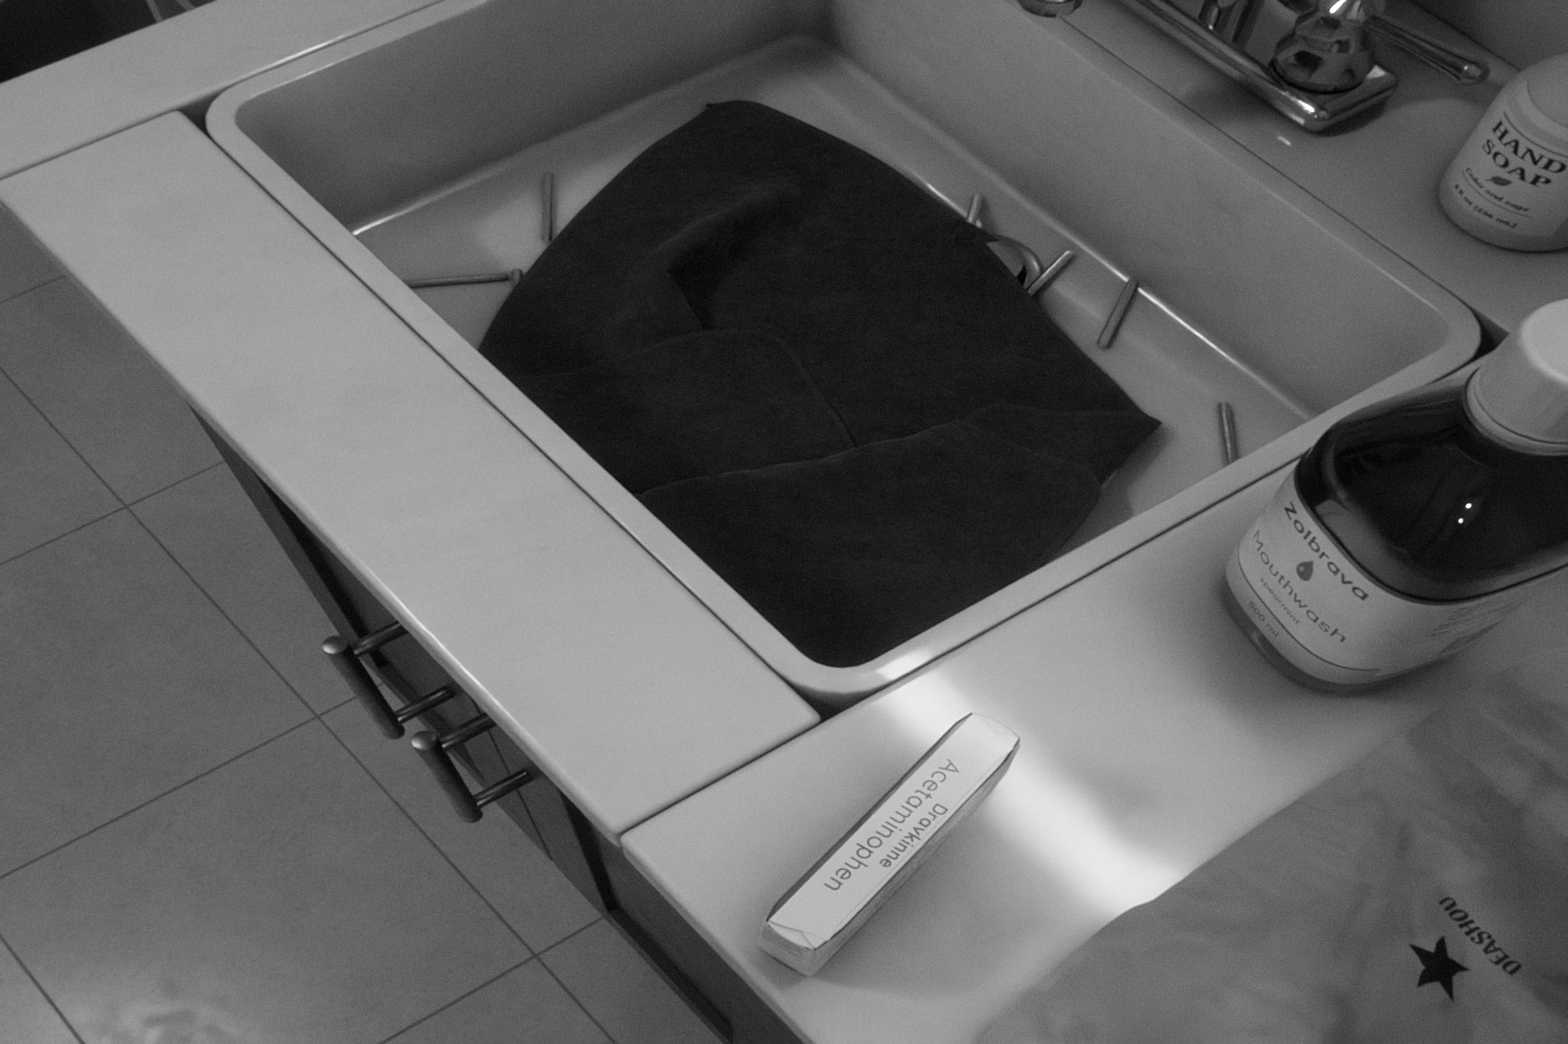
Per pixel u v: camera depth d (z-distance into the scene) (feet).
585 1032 4.578
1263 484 2.233
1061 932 1.944
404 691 4.449
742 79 3.101
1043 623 2.131
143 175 2.452
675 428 2.686
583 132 3.031
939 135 3.037
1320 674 2.016
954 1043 1.883
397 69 2.648
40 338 5.626
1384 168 2.492
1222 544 2.188
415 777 4.916
